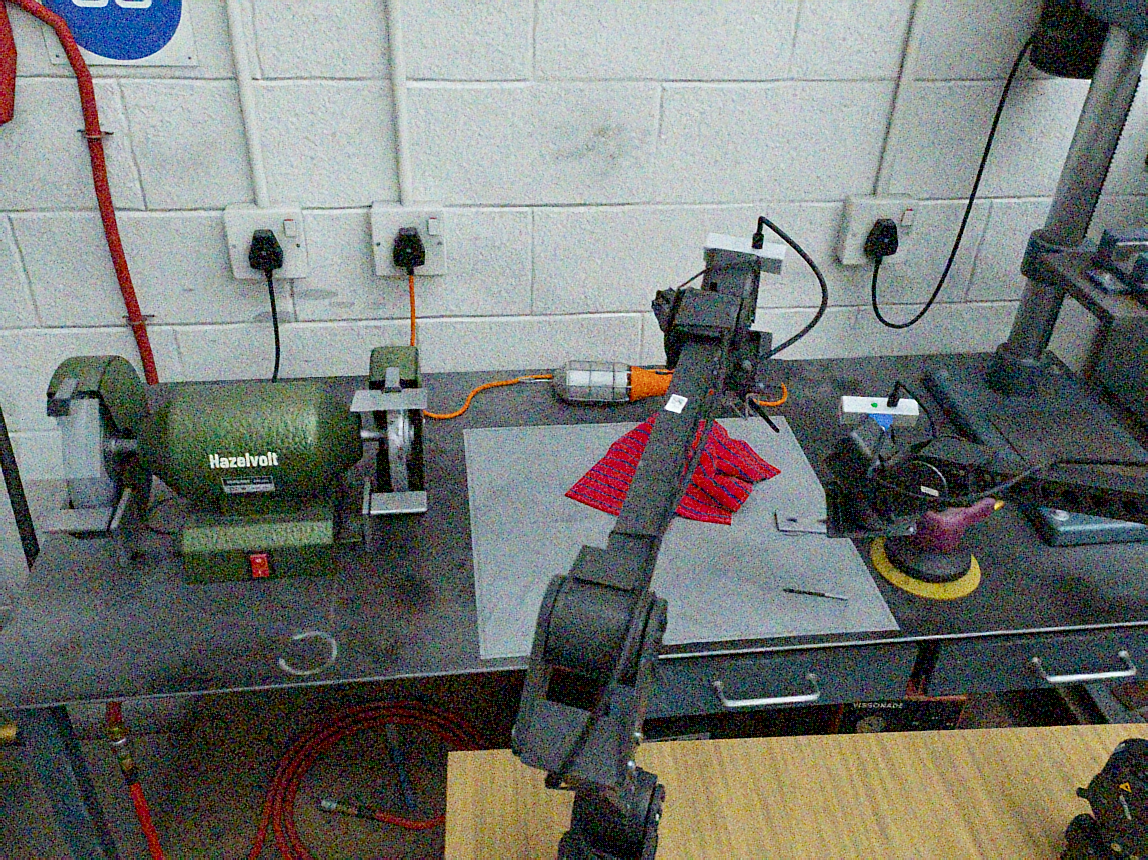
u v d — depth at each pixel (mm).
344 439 1277
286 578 1330
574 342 1794
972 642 1365
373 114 1526
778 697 1320
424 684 2088
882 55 1577
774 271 1134
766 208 1700
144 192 1546
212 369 1728
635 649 680
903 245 1724
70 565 1336
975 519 1383
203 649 1223
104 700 1156
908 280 1814
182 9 1407
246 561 1303
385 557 1371
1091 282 1404
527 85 1531
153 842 1443
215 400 1246
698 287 1766
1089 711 2119
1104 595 1364
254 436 1232
